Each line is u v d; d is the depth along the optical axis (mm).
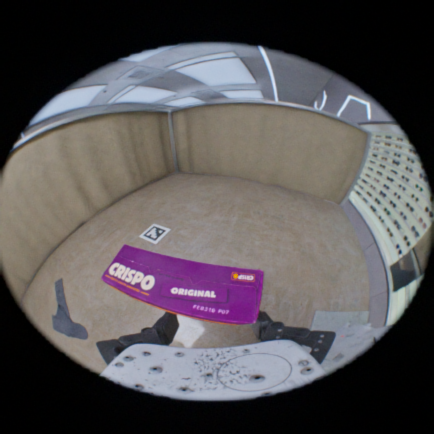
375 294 264
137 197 651
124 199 643
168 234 419
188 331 176
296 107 303
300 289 245
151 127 570
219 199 602
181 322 194
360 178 992
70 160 277
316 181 597
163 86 1644
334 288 219
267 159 656
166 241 393
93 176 435
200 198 612
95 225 456
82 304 167
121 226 451
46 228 258
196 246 378
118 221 478
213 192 663
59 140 155
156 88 1652
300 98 1823
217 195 635
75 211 412
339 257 303
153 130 598
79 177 369
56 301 122
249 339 154
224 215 500
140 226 451
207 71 923
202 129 648
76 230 423
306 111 302
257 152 646
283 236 403
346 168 424
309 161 537
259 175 773
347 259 289
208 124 608
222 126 586
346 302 165
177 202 586
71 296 172
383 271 312
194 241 394
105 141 389
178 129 688
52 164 196
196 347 140
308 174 599
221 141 675
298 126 409
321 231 414
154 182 829
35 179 139
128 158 571
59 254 291
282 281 273
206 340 157
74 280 224
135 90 1373
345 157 380
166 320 75
